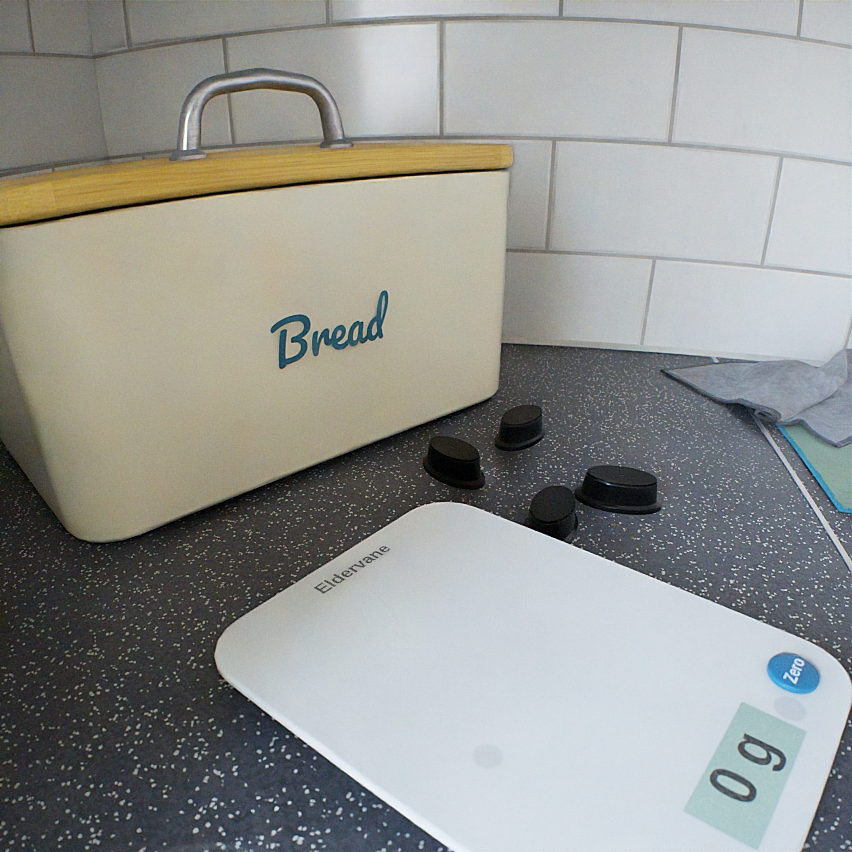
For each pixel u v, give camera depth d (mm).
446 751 209
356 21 499
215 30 518
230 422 354
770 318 578
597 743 210
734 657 241
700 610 264
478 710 223
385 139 554
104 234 268
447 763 205
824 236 526
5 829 203
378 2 488
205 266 306
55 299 267
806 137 484
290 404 376
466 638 254
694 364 586
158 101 562
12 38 439
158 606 305
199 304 312
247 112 557
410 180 362
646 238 561
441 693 230
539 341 633
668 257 567
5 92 450
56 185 244
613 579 284
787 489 388
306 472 415
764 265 552
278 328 348
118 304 286
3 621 296
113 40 532
